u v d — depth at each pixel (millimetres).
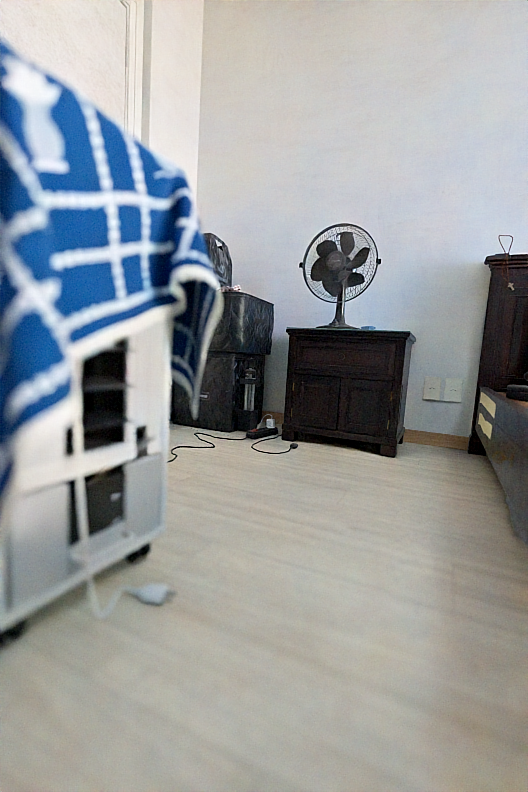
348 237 1844
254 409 2146
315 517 1038
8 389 401
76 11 1714
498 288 1807
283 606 662
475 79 1843
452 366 1984
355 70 2060
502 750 436
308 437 2058
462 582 770
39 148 455
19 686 479
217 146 2429
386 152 2030
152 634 579
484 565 841
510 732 458
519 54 1766
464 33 1846
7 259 402
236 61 2331
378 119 2033
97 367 655
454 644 597
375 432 1763
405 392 1929
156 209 643
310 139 2187
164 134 2199
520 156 1795
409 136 1979
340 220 2156
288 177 2258
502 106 1808
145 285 649
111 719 444
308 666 537
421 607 683
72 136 489
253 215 2367
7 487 427
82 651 539
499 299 1809
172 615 623
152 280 669
